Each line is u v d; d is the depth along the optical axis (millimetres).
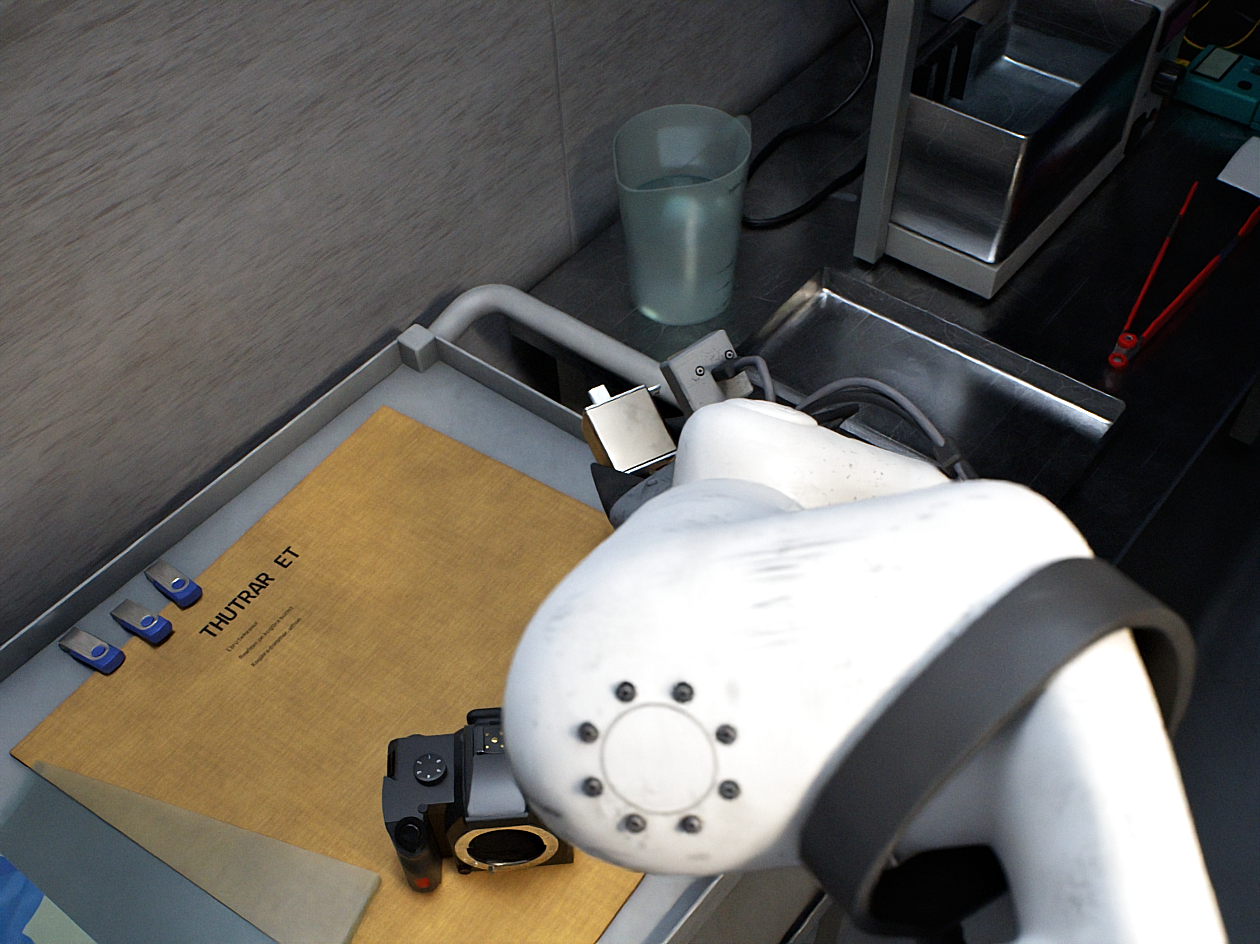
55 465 899
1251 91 1310
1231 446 2142
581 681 277
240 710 860
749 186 1299
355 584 918
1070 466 1069
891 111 1086
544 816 296
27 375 843
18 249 792
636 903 776
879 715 258
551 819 294
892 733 255
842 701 262
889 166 1128
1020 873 254
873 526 274
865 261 1227
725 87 1326
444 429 1008
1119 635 256
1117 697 241
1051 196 1166
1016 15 1235
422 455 987
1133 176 1286
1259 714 1860
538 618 296
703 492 377
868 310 1185
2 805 831
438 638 888
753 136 1347
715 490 380
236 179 895
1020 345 1154
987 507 270
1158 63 1216
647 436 784
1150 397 1112
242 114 871
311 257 989
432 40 973
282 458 995
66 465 907
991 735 246
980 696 247
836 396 591
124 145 812
